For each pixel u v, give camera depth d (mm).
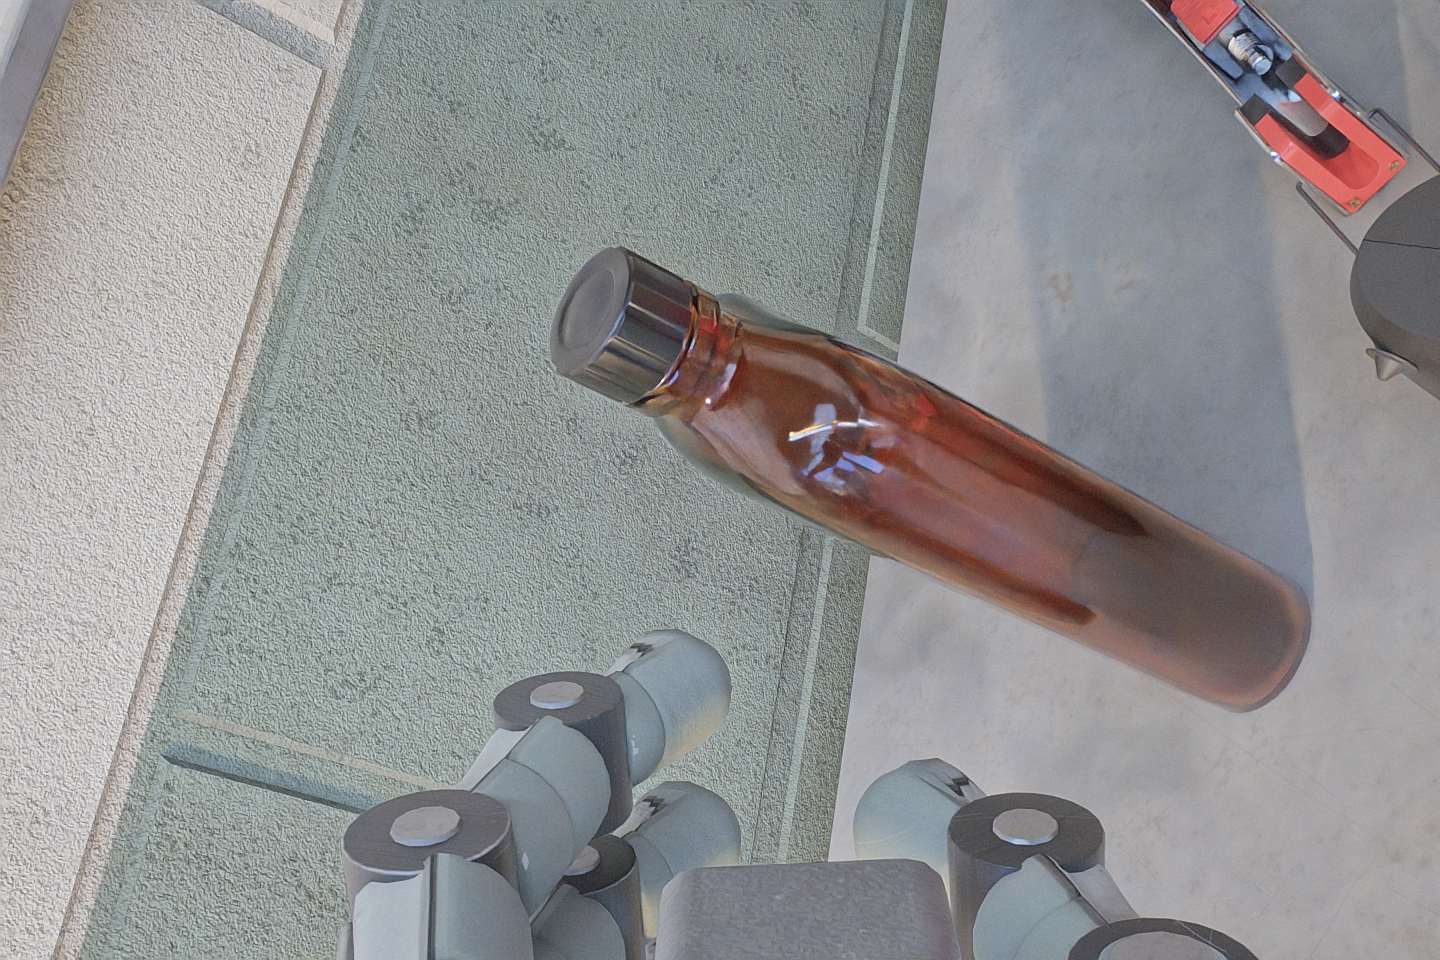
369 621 497
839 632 618
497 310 548
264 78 510
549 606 539
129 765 448
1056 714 495
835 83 675
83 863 434
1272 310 485
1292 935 408
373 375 514
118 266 469
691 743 178
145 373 468
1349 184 466
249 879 459
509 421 543
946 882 174
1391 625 417
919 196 695
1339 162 474
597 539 556
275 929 461
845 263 662
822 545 624
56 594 441
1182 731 456
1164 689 466
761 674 590
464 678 514
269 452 487
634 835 179
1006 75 631
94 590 447
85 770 437
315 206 516
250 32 510
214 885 452
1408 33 482
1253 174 510
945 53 669
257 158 503
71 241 462
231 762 465
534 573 538
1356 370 454
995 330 582
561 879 170
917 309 622
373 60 537
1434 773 394
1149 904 445
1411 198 365
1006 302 582
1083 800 475
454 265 541
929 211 639
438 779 502
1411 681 407
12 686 429
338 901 474
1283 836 420
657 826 181
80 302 460
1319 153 475
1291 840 418
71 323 458
